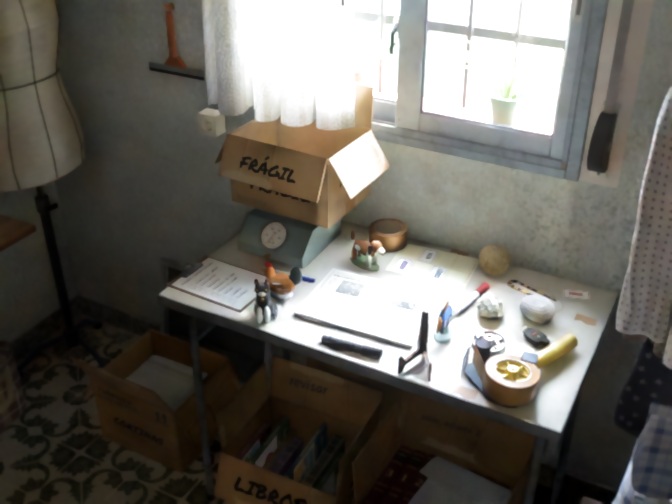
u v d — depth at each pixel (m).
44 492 2.354
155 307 2.899
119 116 2.533
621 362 2.057
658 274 1.385
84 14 2.403
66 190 2.837
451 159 2.024
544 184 1.931
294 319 1.850
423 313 1.661
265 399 2.401
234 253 2.102
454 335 1.796
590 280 1.991
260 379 2.348
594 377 2.119
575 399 1.626
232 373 2.500
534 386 1.578
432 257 2.077
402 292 1.923
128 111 2.503
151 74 2.384
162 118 2.445
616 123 1.759
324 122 2.013
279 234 2.045
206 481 2.299
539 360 1.659
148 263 2.802
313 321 1.843
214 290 1.946
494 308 1.818
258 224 2.080
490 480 2.139
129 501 2.326
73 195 2.830
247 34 2.066
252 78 2.135
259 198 2.059
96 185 2.744
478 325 1.828
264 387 2.381
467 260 2.066
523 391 1.566
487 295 1.842
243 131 2.069
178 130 2.436
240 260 2.072
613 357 2.062
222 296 1.924
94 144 2.651
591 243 1.943
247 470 2.187
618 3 1.658
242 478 2.195
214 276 2.000
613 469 2.230
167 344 2.614
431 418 2.206
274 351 2.694
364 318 1.833
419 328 1.682
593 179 1.865
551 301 1.908
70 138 2.433
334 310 1.861
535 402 1.605
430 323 1.835
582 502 1.562
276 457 2.315
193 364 2.079
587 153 1.843
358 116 2.052
